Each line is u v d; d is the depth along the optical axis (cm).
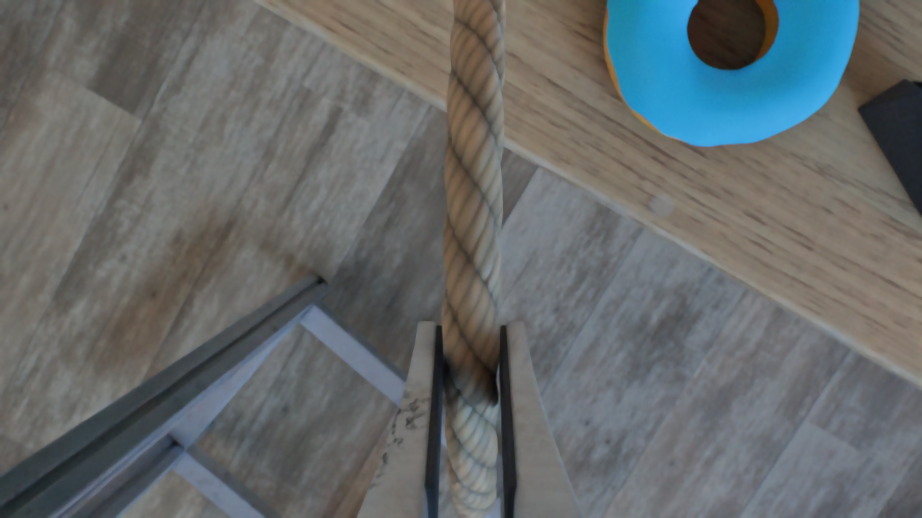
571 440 130.6
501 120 14.4
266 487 133.4
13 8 125.1
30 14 125.1
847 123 33.4
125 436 58.5
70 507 52.4
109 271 129.8
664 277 126.8
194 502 134.2
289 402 131.5
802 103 30.1
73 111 126.8
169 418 64.5
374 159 126.1
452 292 14.0
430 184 126.2
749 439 129.6
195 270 129.3
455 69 14.6
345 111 125.3
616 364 128.8
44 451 51.2
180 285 129.7
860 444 129.0
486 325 14.1
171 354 131.1
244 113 125.9
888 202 33.7
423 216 126.9
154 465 111.4
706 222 34.1
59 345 131.6
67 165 127.9
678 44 30.1
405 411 13.0
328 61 124.4
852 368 127.6
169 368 70.9
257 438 132.4
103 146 127.3
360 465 132.4
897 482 129.6
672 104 30.2
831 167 33.6
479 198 13.9
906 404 128.0
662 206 34.1
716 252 34.2
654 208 34.1
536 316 128.3
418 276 128.1
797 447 129.5
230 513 119.5
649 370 128.7
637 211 34.1
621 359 128.7
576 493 131.7
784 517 131.0
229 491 119.1
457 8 15.6
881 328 34.4
